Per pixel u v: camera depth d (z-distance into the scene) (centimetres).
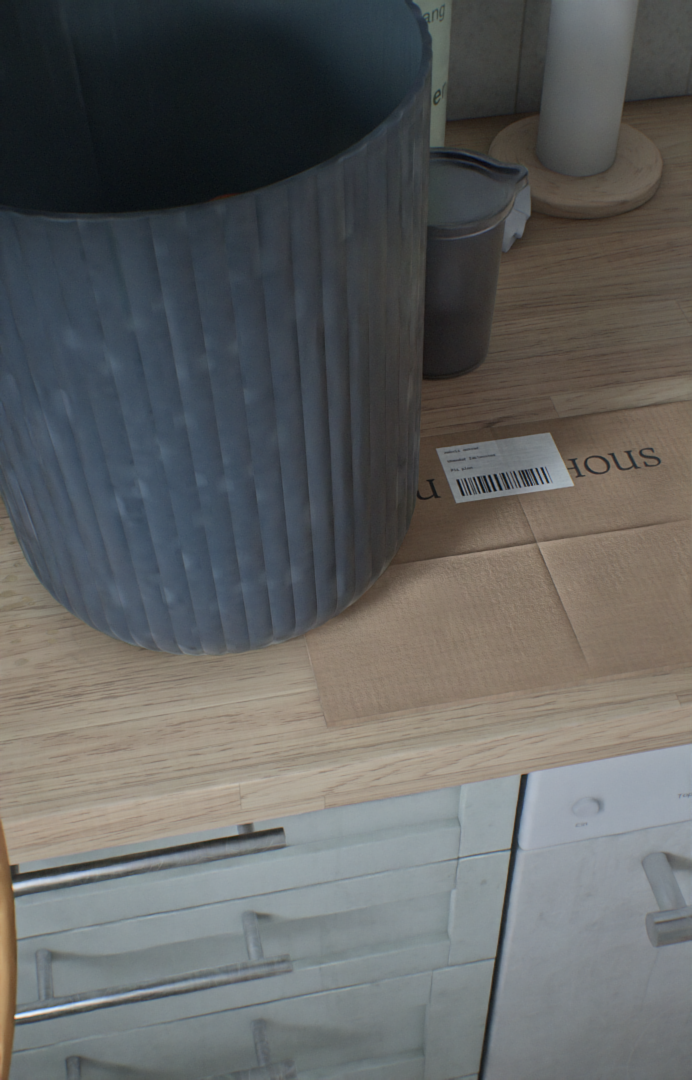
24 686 81.8
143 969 97.7
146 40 79.0
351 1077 113.5
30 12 75.6
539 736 80.2
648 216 113.9
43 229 58.9
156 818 78.1
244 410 66.5
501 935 104.9
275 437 68.4
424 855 93.7
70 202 83.0
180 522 71.1
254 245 60.3
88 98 80.0
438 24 94.1
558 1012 113.9
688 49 123.4
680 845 100.0
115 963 96.4
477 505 91.2
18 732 79.6
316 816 89.6
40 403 67.1
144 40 78.9
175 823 78.7
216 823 79.5
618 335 103.7
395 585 86.5
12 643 83.9
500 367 101.2
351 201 62.0
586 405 98.5
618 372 100.9
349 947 101.3
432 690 81.2
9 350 65.2
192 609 76.0
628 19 107.0
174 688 81.8
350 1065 113.3
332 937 99.9
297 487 71.3
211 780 77.5
